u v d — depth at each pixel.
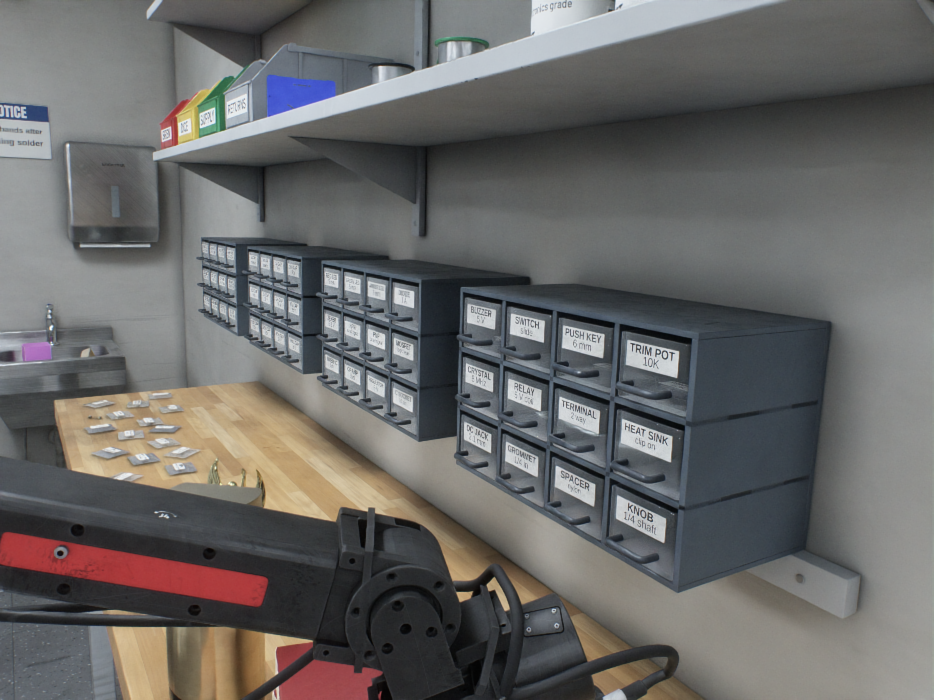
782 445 0.604
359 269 1.033
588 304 0.681
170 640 0.670
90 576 0.352
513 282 0.951
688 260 0.740
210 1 1.561
